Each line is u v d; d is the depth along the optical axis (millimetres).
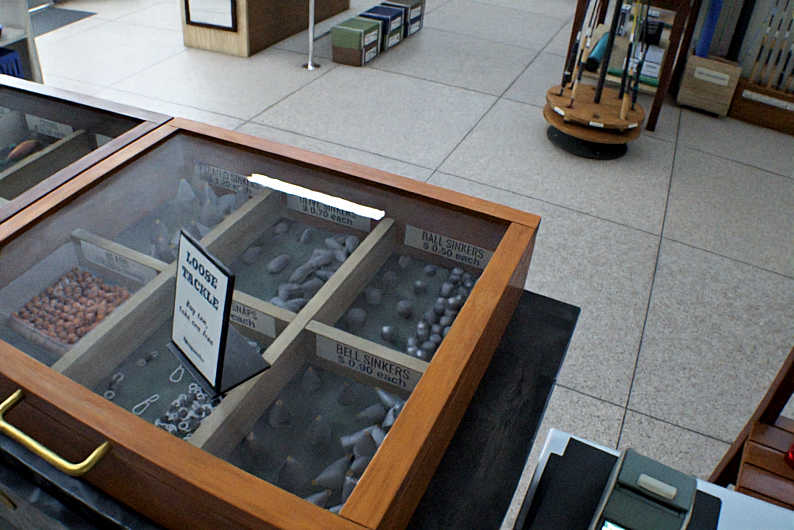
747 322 2111
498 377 533
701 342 2019
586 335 2021
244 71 3648
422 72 3765
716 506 597
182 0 3791
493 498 439
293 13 4127
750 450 1127
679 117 3532
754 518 681
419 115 3263
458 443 477
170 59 3784
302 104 3299
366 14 3945
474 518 426
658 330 2056
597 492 610
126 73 3588
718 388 1856
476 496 440
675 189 2832
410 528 418
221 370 379
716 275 2321
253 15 3735
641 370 1906
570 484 617
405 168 2808
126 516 408
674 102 3718
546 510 593
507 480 452
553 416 1750
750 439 1150
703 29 3373
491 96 3533
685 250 2441
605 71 2916
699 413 1774
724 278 2309
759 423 1181
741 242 2517
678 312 2135
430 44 4204
